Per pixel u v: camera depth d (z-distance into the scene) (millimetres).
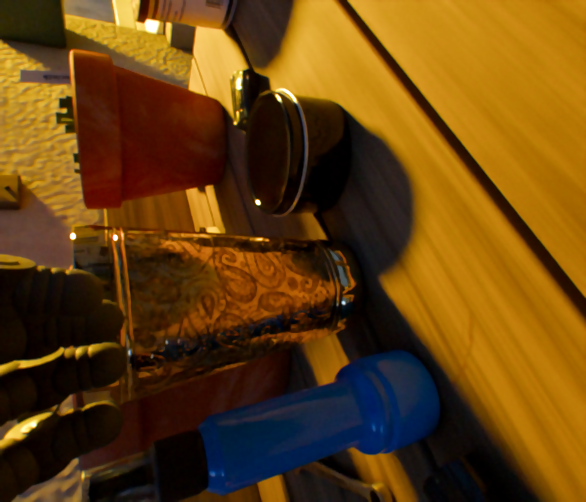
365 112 220
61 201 601
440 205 177
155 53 937
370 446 173
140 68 880
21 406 106
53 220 577
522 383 148
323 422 162
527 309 144
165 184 432
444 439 185
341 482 261
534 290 141
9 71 729
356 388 176
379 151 211
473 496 148
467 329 169
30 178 607
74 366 116
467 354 170
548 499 142
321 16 252
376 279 222
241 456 144
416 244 192
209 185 485
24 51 777
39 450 109
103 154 364
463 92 161
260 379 314
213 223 529
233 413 156
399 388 175
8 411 104
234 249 196
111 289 155
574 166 126
